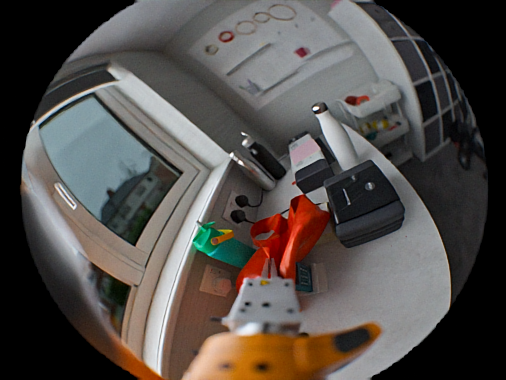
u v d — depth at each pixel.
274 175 0.673
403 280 0.125
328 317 0.181
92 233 0.219
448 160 0.367
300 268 0.254
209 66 0.760
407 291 0.100
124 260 0.270
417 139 0.586
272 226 0.389
